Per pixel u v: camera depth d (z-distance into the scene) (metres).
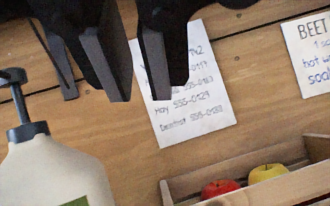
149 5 0.070
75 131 0.544
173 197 0.527
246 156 0.540
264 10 0.573
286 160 0.545
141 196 0.542
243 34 0.568
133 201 0.541
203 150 0.552
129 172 0.544
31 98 0.545
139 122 0.550
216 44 0.565
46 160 0.337
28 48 0.550
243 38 0.568
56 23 0.073
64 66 0.545
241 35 0.568
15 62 0.547
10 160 0.344
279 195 0.360
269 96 0.563
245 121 0.559
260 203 0.358
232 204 0.356
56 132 0.543
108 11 0.087
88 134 0.545
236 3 0.069
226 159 0.553
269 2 0.574
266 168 0.499
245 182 0.537
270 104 0.562
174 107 0.550
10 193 0.309
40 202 0.305
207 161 0.551
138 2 0.069
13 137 0.356
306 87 0.562
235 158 0.539
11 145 0.356
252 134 0.558
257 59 0.567
